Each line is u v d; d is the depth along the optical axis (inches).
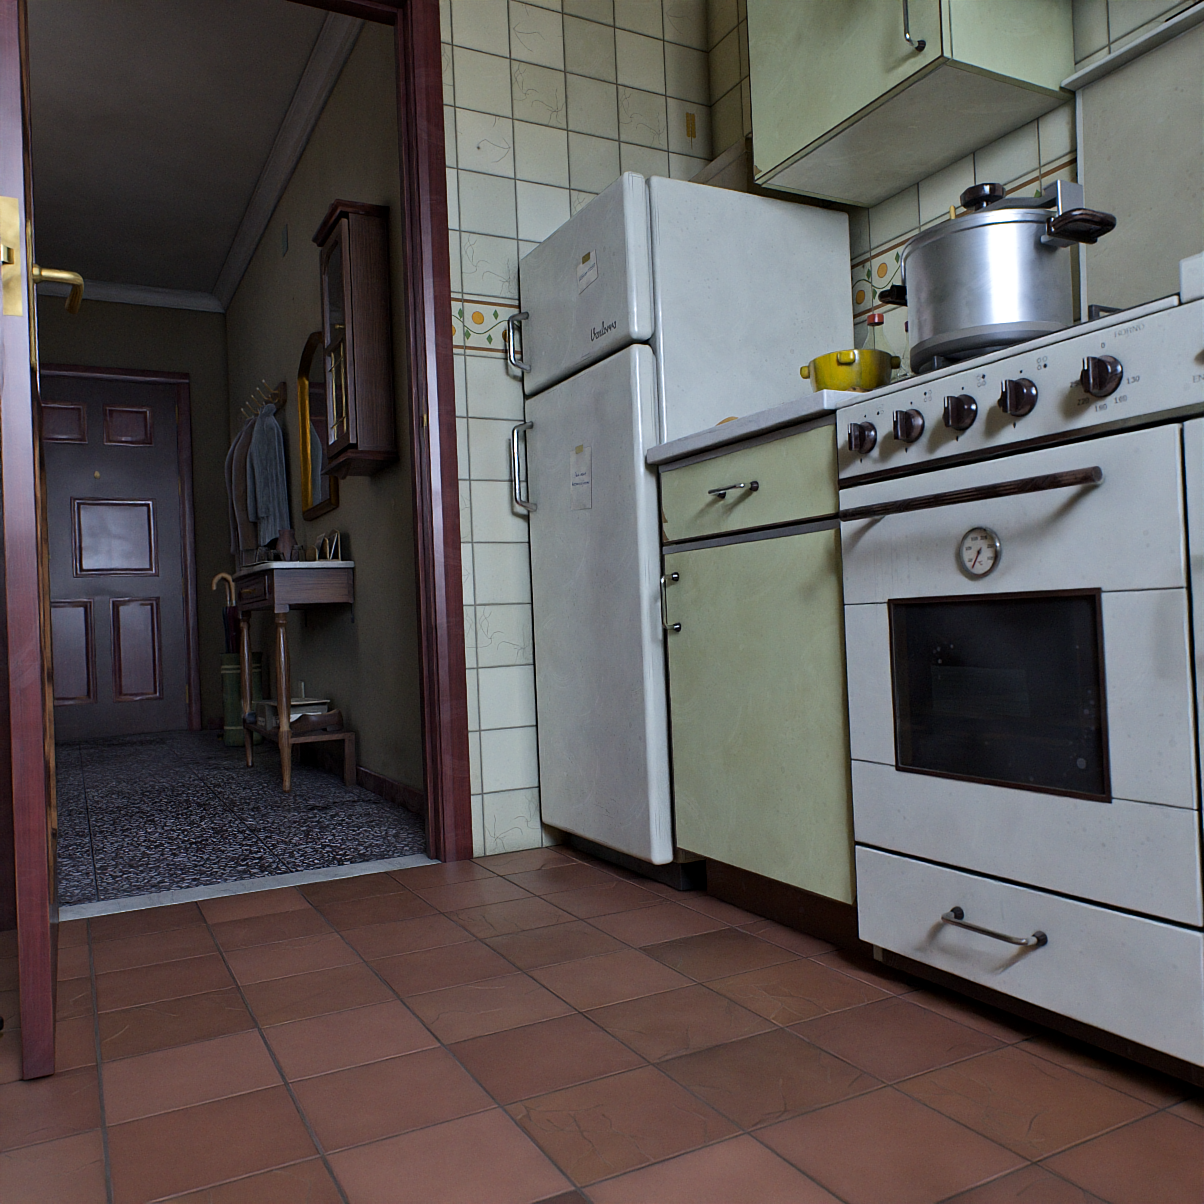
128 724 231.58
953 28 65.63
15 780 50.18
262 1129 44.61
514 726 97.62
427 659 95.71
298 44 140.09
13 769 50.16
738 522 69.37
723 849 72.19
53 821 75.05
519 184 99.57
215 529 241.52
